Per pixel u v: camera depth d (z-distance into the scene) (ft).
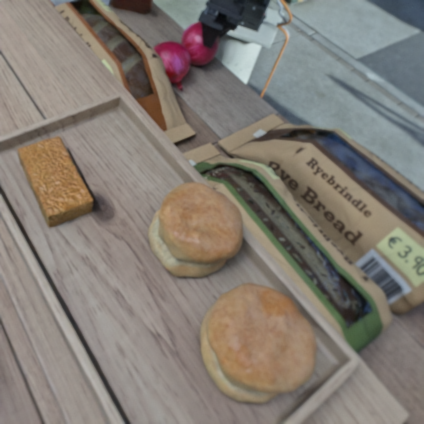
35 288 1.009
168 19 2.987
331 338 0.936
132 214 1.148
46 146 1.194
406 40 8.321
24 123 1.353
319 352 0.959
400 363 1.594
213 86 2.552
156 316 0.975
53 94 1.455
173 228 0.964
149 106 2.134
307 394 0.895
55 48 1.624
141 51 2.142
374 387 0.942
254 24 3.494
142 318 0.968
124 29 2.276
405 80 7.432
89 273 1.026
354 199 1.700
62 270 1.024
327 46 7.895
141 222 1.134
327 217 1.785
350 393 0.928
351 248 1.739
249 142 2.173
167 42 2.372
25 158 1.156
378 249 1.627
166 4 8.252
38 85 1.477
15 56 1.568
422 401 1.514
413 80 7.457
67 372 0.898
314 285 1.399
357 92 7.038
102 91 1.491
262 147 2.016
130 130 1.353
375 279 1.678
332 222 1.771
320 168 1.783
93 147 1.290
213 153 2.125
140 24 2.909
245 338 0.809
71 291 0.993
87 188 1.189
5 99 1.416
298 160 1.827
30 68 1.532
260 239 1.506
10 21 1.710
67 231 1.094
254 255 1.068
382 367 1.577
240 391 0.845
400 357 1.608
